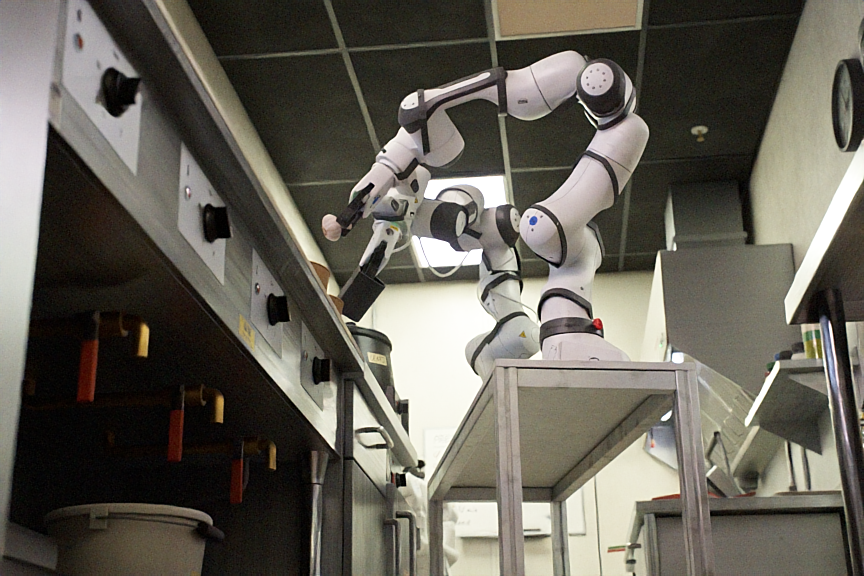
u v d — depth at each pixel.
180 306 1.587
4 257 0.905
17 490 2.535
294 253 1.909
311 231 6.736
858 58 3.981
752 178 6.117
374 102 5.385
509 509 2.196
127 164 1.302
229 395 2.000
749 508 4.008
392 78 5.193
